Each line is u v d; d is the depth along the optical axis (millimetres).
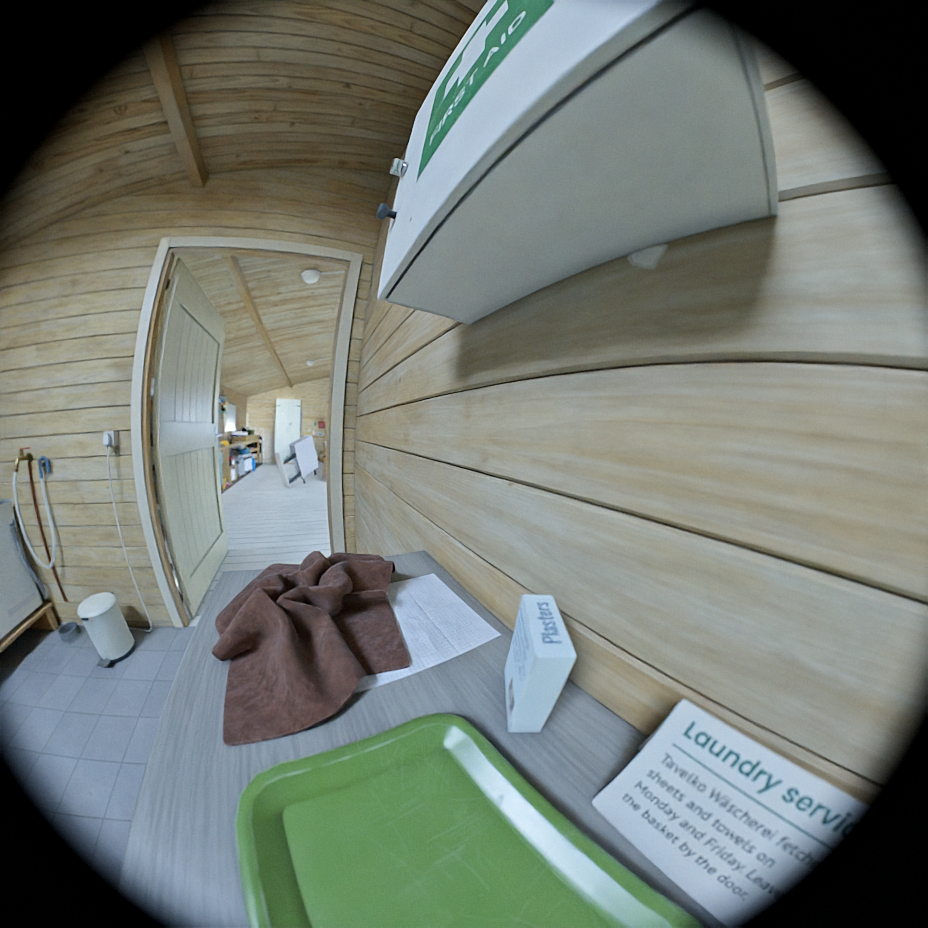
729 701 78
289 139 505
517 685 156
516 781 98
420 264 198
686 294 110
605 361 177
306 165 705
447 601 335
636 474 162
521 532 272
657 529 148
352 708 158
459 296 260
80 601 459
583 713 156
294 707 138
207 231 599
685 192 63
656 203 81
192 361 1027
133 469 661
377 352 846
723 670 89
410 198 180
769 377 77
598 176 78
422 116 169
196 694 115
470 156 88
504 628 283
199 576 1085
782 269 51
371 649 228
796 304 52
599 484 191
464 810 84
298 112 383
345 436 1213
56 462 386
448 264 198
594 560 193
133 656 516
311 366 5527
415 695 182
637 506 162
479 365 328
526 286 223
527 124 56
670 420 137
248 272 1443
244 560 1657
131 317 519
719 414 107
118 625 501
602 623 180
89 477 516
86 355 416
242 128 337
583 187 89
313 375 6590
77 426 448
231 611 211
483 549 332
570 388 210
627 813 60
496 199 114
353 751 113
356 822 68
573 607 208
